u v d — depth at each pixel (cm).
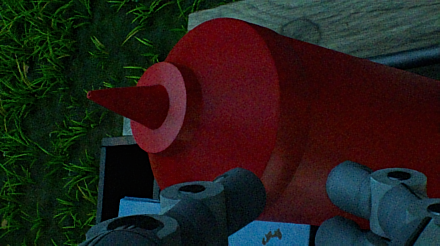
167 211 21.3
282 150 30.7
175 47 34.7
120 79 211.9
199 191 23.0
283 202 32.7
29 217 236.7
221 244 23.0
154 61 202.1
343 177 24.3
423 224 19.8
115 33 216.6
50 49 228.7
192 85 30.9
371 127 34.0
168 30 199.6
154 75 32.0
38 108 241.3
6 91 256.5
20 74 252.2
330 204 34.4
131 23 205.0
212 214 22.4
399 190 22.4
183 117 30.4
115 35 216.5
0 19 267.3
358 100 33.8
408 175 23.3
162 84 31.5
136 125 32.5
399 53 46.9
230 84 30.9
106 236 17.2
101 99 29.8
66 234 221.2
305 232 44.5
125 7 214.9
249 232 47.6
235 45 31.8
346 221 25.9
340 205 24.6
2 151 250.1
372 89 34.9
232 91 30.8
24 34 243.7
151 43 204.0
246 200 24.2
